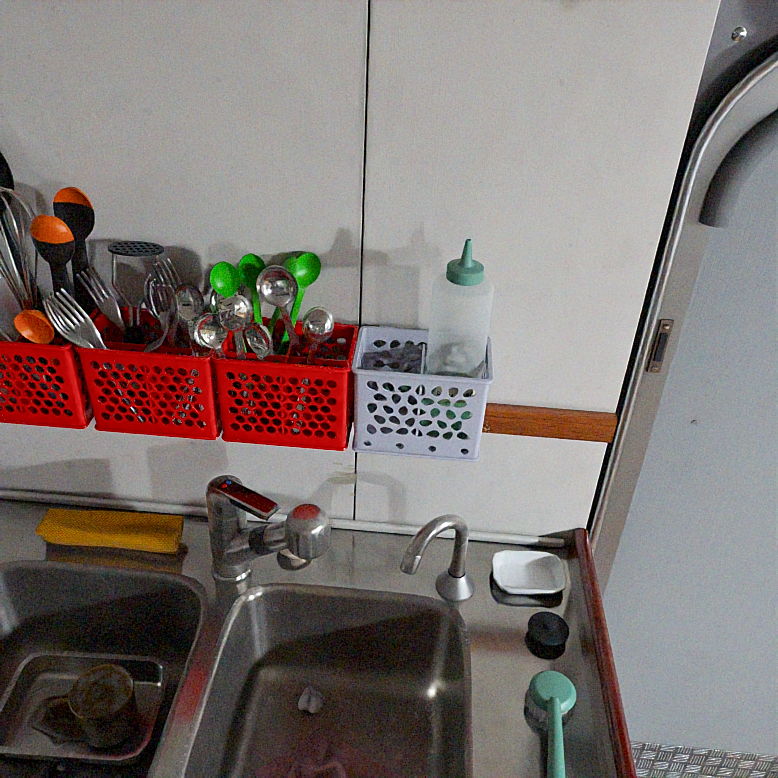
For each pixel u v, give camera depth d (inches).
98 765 43.75
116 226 40.22
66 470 49.89
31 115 37.37
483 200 37.82
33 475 50.36
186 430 41.03
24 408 41.37
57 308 37.74
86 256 39.80
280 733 45.72
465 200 37.90
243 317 36.38
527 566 47.99
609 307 40.43
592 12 32.94
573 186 37.09
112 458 49.01
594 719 39.49
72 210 38.61
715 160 36.11
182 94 36.25
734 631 58.99
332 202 38.56
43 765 43.54
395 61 34.65
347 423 41.15
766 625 58.36
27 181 39.25
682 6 32.55
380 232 39.16
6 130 37.88
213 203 39.09
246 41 34.75
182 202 39.20
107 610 48.09
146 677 48.06
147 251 39.39
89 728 43.05
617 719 37.79
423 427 39.60
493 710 39.67
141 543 46.52
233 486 43.10
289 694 47.86
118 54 35.50
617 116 35.18
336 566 47.43
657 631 59.68
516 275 39.86
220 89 35.99
